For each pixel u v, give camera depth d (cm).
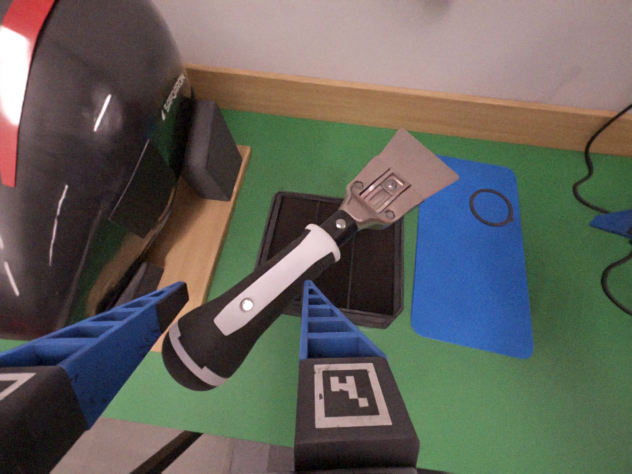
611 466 33.9
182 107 32.6
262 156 52.4
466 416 35.7
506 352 38.7
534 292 42.7
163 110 28.8
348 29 41.5
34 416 5.8
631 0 33.7
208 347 10.5
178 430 105.3
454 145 54.7
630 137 50.1
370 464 5.1
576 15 35.9
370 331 39.8
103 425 105.4
